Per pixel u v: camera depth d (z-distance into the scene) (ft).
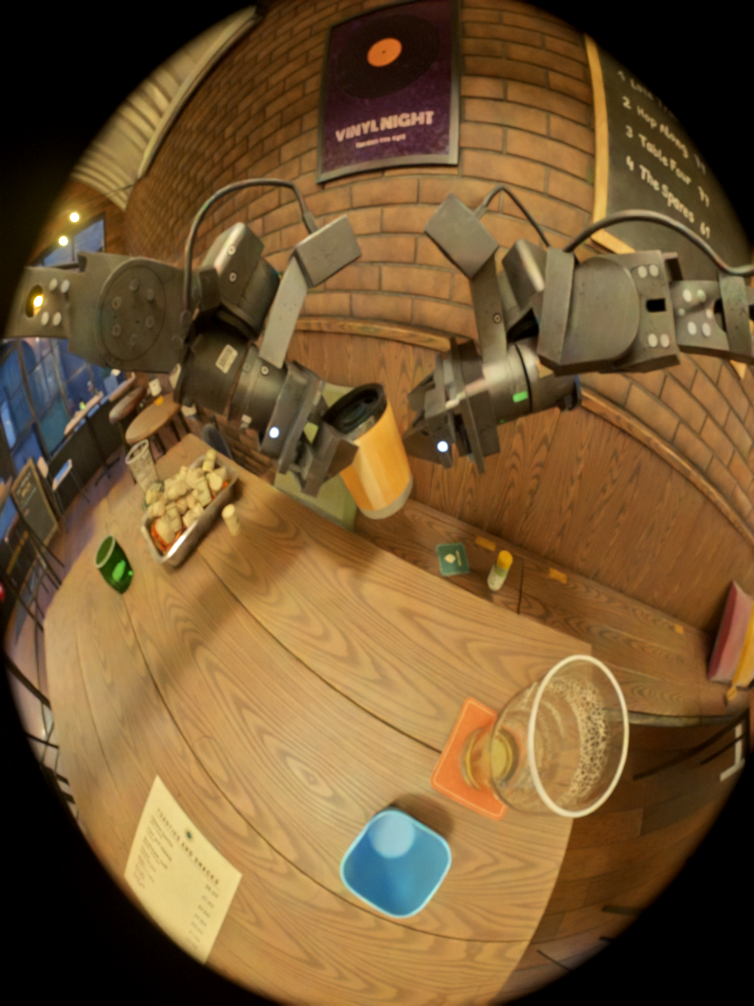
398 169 1.398
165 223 2.430
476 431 0.648
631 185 0.524
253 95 0.876
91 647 0.537
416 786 0.590
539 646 0.891
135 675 0.598
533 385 0.578
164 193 1.947
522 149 0.901
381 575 1.117
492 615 0.998
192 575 1.005
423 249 1.764
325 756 0.638
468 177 1.255
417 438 0.678
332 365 2.612
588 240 1.065
